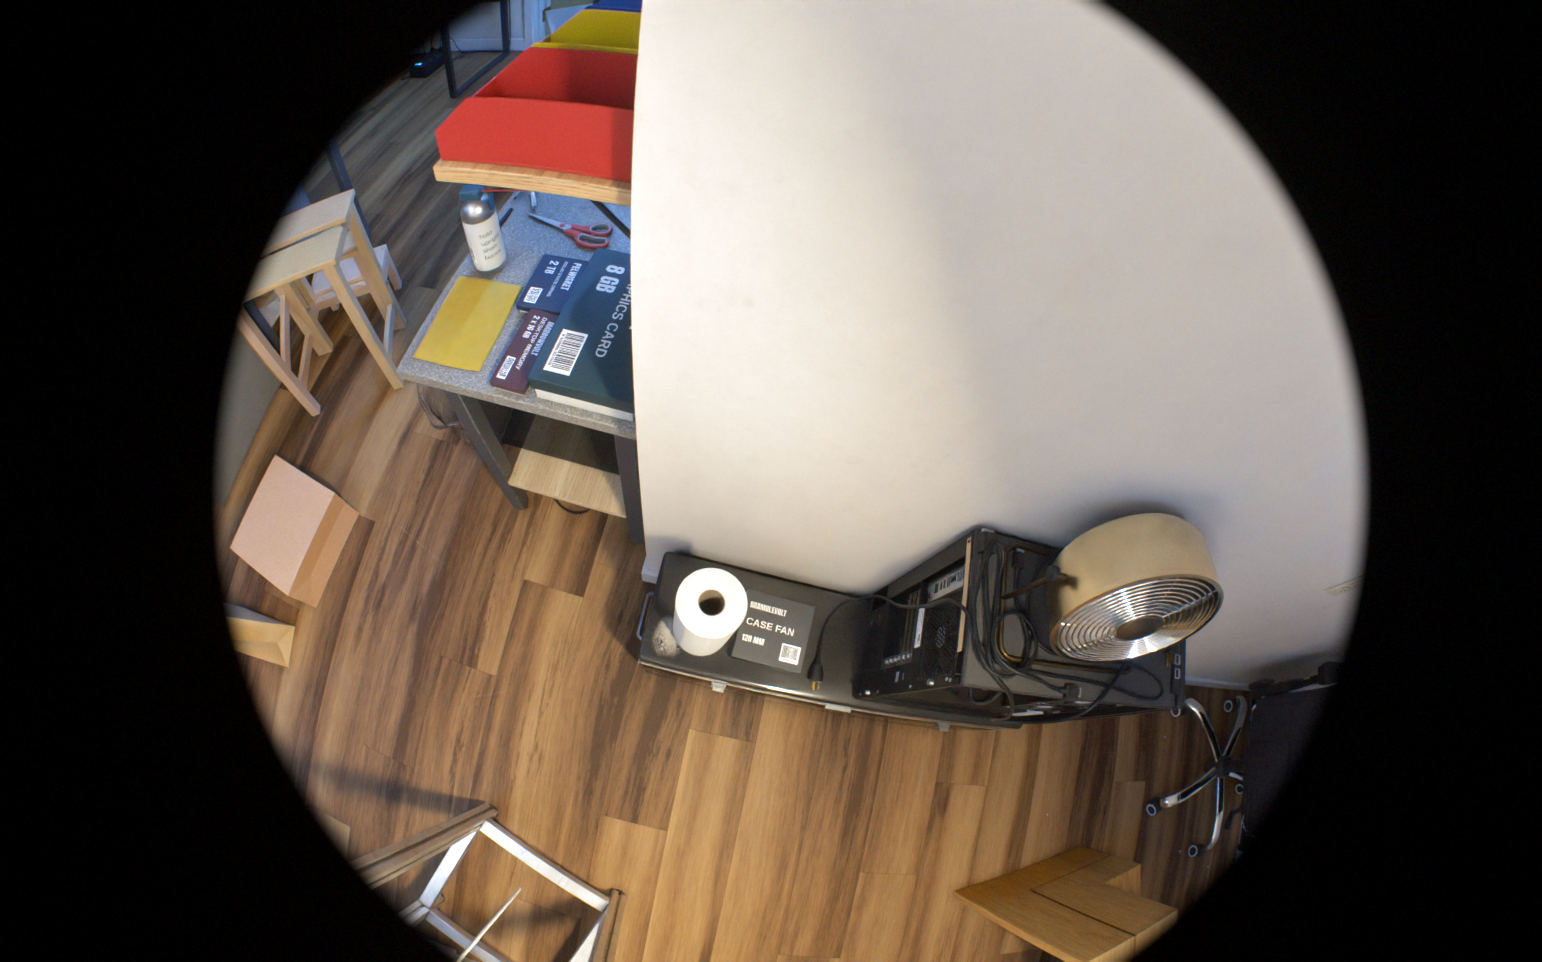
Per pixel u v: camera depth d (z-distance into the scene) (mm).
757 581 1197
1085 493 672
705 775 1354
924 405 582
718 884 1239
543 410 865
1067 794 1513
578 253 992
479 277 927
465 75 2287
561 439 1389
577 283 887
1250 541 683
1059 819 1475
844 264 429
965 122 291
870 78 277
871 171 343
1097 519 729
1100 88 238
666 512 1024
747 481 836
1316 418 414
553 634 1407
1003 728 1214
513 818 1188
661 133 337
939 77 266
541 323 891
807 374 575
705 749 1381
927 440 642
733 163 356
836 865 1318
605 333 861
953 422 599
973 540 847
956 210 357
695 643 949
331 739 1114
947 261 403
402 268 1723
